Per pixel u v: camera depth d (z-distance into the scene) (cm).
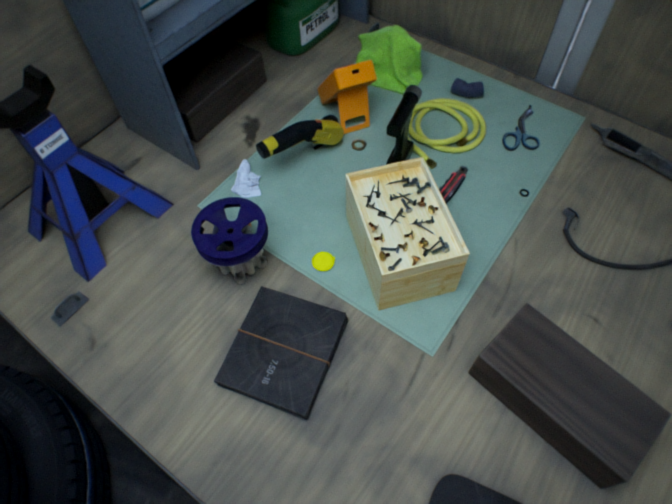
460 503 79.6
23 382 102.5
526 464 84.5
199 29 100.6
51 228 114.8
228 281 105.8
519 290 102.9
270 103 135.9
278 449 87.0
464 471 84.2
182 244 111.3
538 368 83.5
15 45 102.3
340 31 153.3
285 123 131.5
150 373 95.1
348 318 100.5
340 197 117.2
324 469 85.1
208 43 148.3
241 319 100.9
